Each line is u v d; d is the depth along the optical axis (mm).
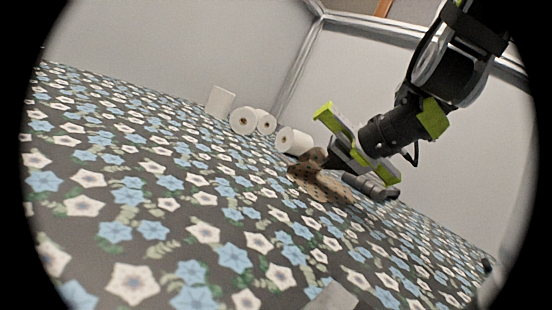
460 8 198
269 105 998
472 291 273
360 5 1074
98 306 85
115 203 151
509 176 559
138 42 529
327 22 937
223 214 205
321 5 876
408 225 472
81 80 384
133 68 550
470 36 207
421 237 427
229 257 157
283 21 831
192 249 148
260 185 311
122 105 362
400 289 211
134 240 131
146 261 121
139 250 126
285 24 845
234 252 164
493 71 597
